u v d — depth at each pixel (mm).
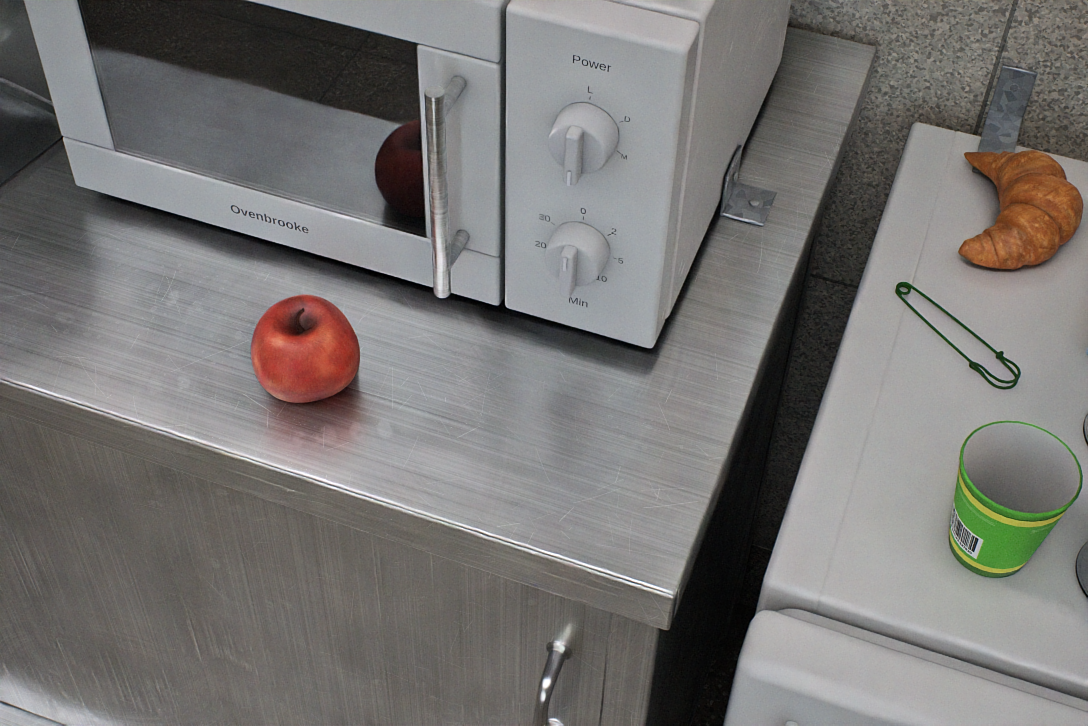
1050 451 968
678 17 865
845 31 1317
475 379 1031
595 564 932
